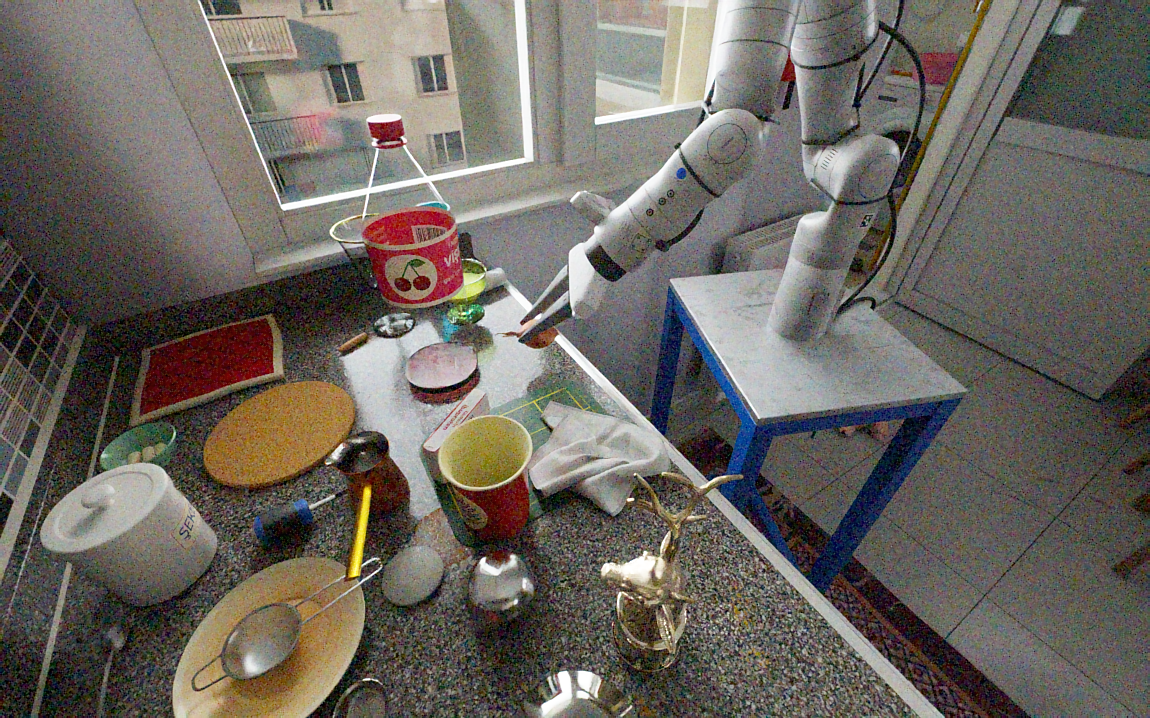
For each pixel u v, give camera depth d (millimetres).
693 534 501
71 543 388
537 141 986
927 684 1140
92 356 679
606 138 1040
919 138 2703
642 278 1332
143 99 626
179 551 445
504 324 805
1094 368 1847
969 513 1500
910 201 2335
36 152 601
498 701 389
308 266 846
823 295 760
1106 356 1807
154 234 707
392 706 387
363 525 408
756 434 702
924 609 1278
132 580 423
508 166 984
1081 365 1878
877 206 683
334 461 497
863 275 2665
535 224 1051
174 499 443
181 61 647
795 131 1343
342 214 858
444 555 487
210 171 703
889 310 2391
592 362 1414
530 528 509
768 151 1328
